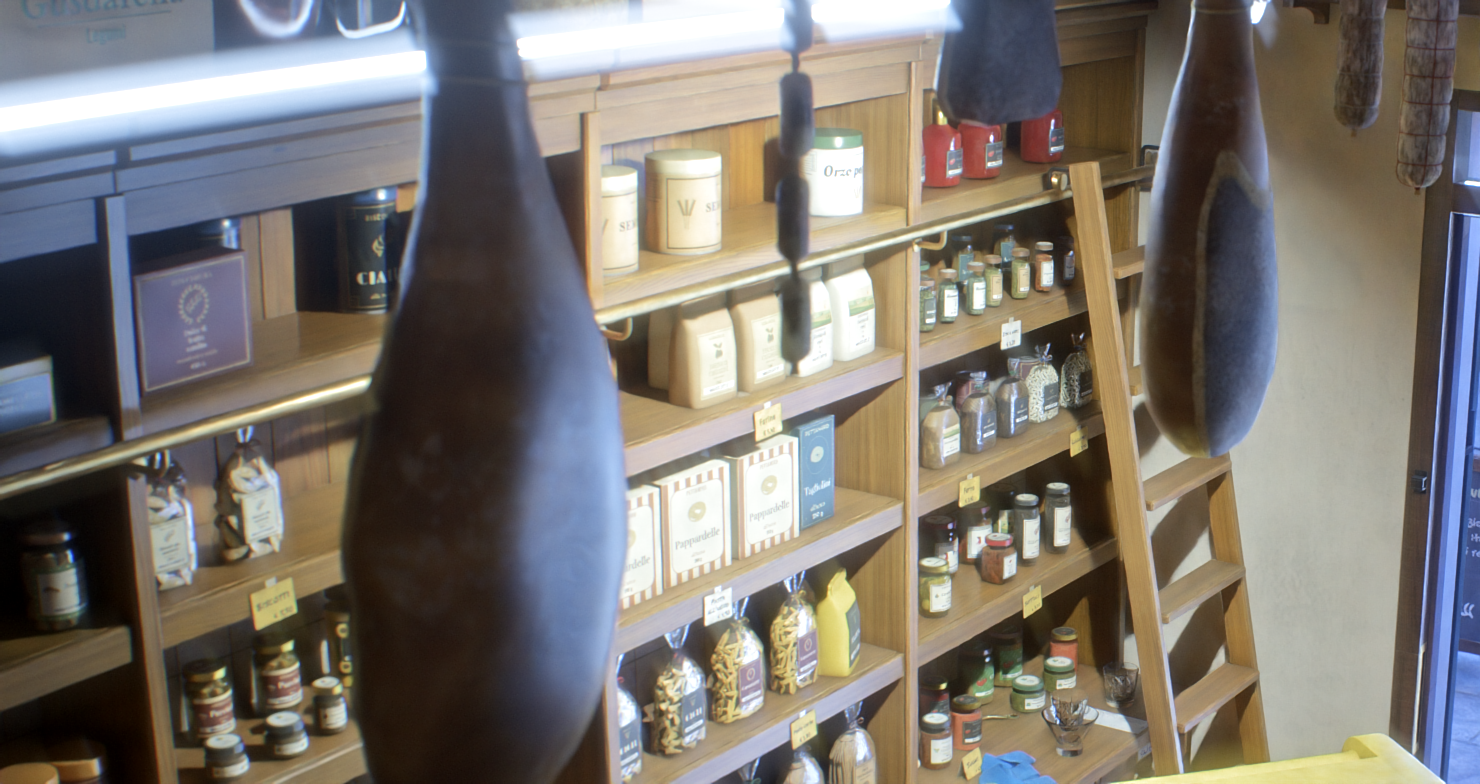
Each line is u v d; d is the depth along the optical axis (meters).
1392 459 4.975
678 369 3.815
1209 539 5.221
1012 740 4.901
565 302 1.518
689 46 3.467
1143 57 4.951
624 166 3.587
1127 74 4.956
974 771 4.712
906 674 4.457
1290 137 4.909
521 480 1.475
